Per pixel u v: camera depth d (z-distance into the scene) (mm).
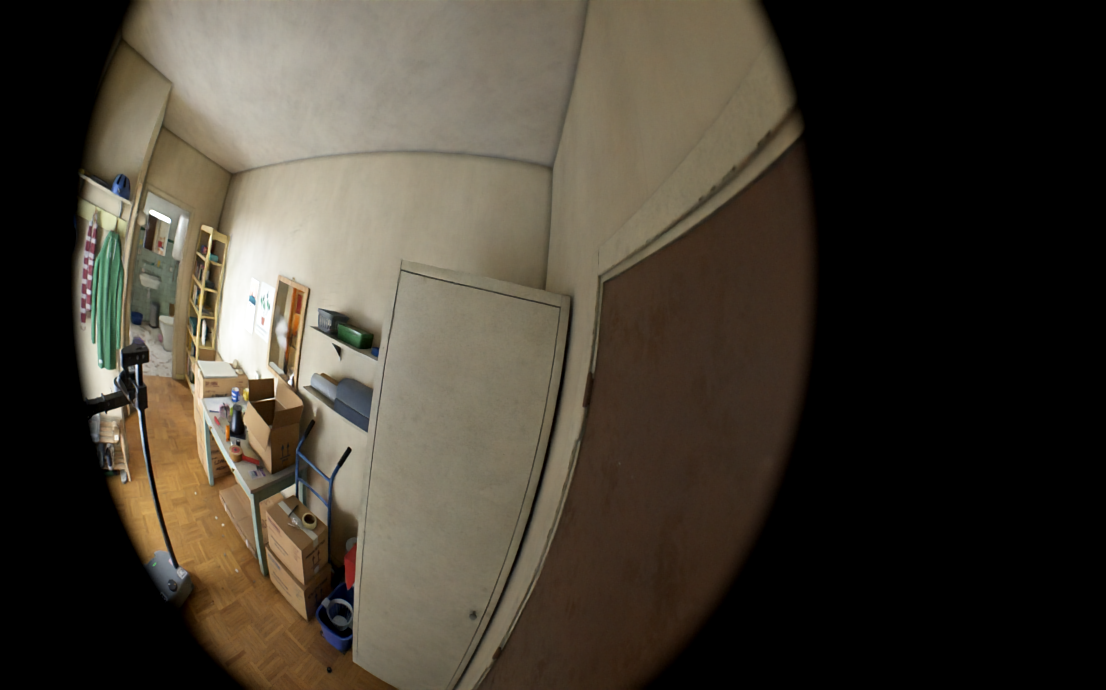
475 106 1060
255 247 1949
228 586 428
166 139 1261
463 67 868
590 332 435
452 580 534
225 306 2026
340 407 1117
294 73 961
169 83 666
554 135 1054
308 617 625
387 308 760
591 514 245
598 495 248
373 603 563
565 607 183
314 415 1430
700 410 105
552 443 564
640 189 279
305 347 1540
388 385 716
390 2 636
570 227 763
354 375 1395
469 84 946
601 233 455
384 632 515
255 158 1999
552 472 494
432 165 1496
